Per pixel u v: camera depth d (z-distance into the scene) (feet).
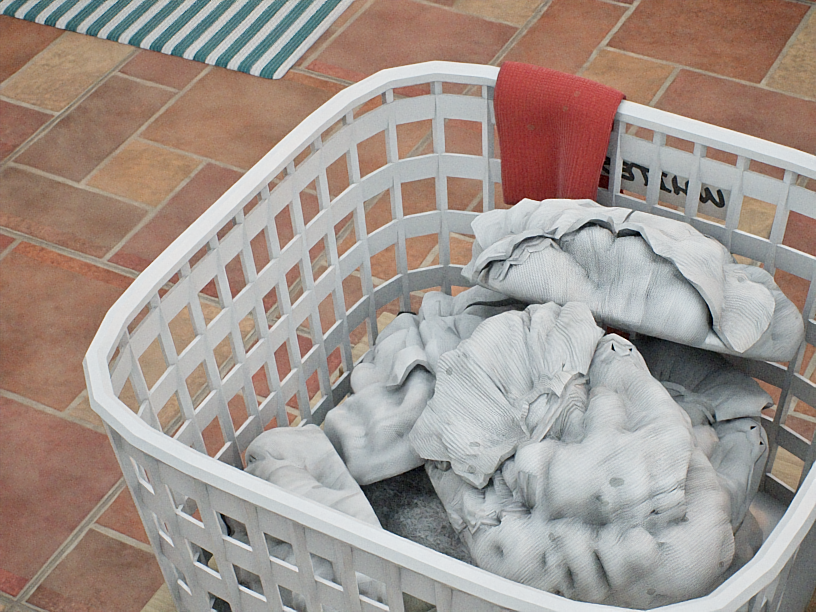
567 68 7.507
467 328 3.685
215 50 7.640
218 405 3.566
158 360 6.141
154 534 3.249
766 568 2.680
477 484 3.163
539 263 3.440
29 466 5.759
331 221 3.776
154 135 7.195
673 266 3.408
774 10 7.829
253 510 2.896
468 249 6.576
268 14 7.860
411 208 6.778
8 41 7.778
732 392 3.569
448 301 3.906
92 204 6.845
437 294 3.935
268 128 7.214
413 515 3.534
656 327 3.384
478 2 7.940
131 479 3.141
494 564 3.106
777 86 7.365
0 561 5.446
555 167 3.793
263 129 7.210
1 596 5.348
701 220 3.692
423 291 6.399
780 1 7.887
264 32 7.746
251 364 3.639
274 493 2.821
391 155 3.864
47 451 5.810
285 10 7.881
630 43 7.647
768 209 6.721
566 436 3.175
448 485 3.328
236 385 3.609
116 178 6.972
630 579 3.009
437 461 3.347
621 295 3.427
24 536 5.524
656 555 2.993
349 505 3.250
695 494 3.126
